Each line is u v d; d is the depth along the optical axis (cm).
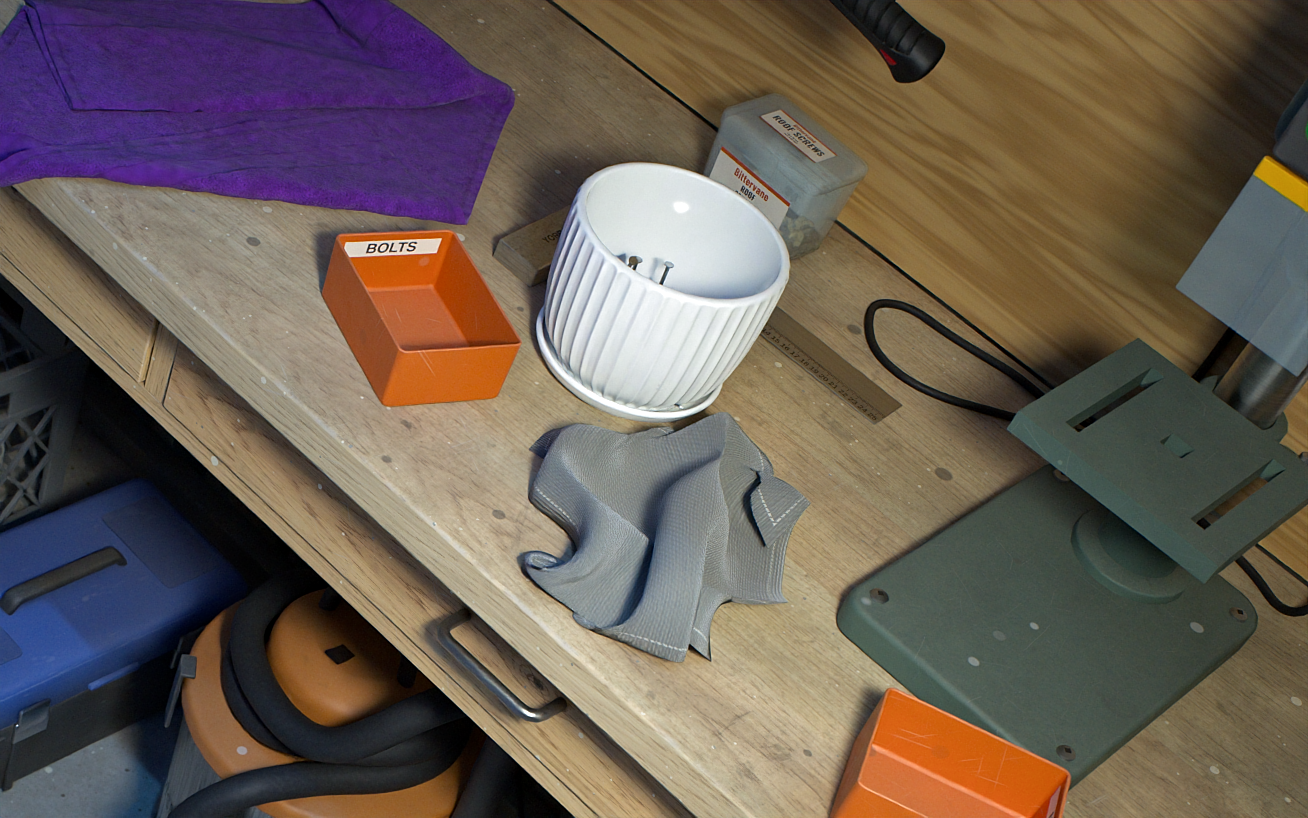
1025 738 142.5
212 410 167.6
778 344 168.0
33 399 244.1
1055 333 171.9
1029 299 172.2
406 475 148.5
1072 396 139.8
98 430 276.4
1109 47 158.7
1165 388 143.0
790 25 177.2
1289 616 162.6
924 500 160.8
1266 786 149.6
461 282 158.4
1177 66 155.7
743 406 162.7
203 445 171.1
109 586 235.7
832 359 168.7
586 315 151.8
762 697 143.0
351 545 162.4
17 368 239.2
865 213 179.7
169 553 240.8
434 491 148.2
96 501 243.5
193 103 168.5
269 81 172.6
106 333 173.3
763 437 160.9
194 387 168.0
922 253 177.4
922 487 161.7
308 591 206.5
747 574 149.8
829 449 161.9
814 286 175.3
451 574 146.8
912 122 173.0
